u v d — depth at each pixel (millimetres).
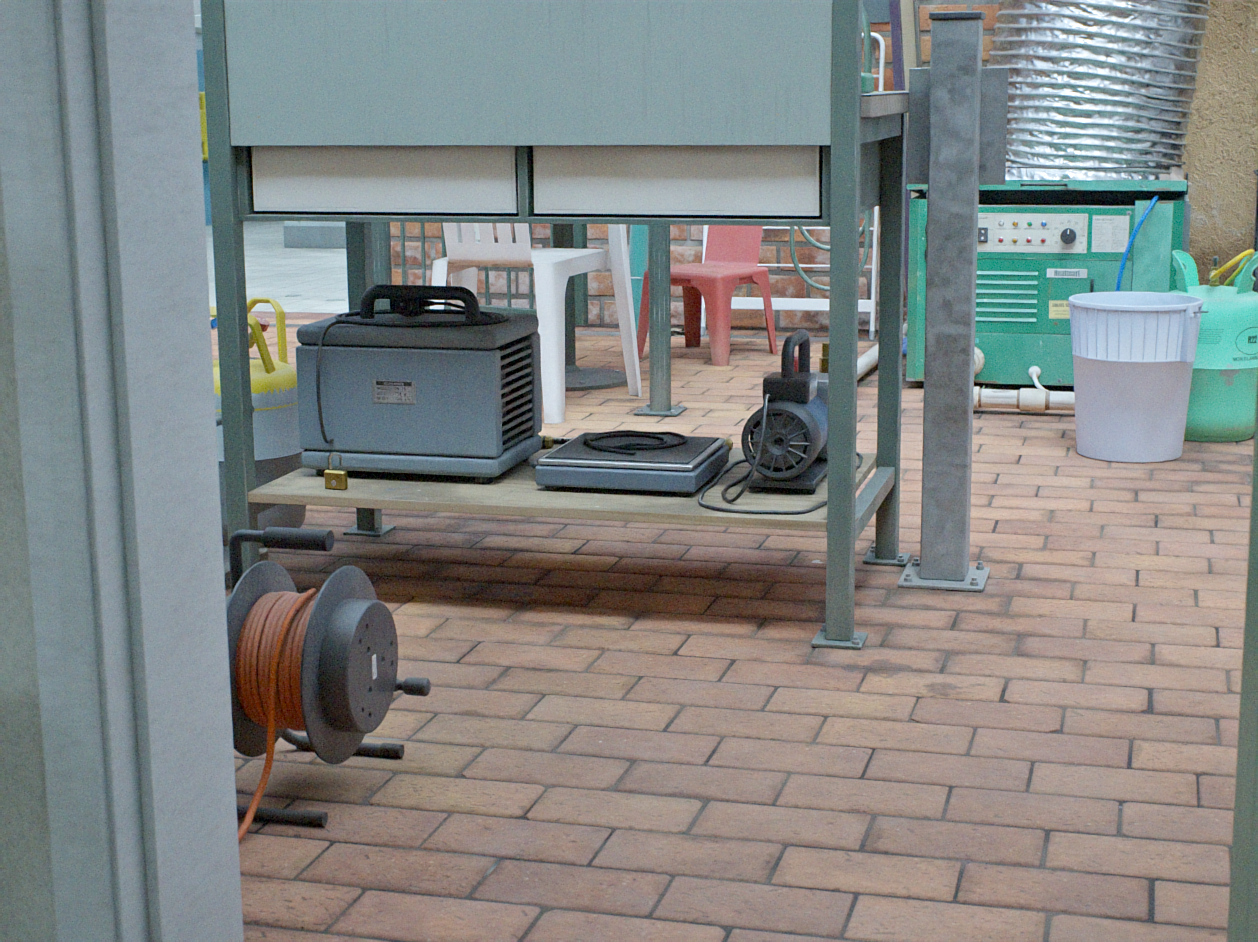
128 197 1601
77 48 1539
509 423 3394
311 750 2618
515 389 3545
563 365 5126
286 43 3134
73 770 1632
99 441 1596
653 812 2385
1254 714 1295
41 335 1560
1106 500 4119
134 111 1628
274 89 3155
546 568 3589
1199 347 4687
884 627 3178
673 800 2425
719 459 3386
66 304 1553
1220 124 6400
